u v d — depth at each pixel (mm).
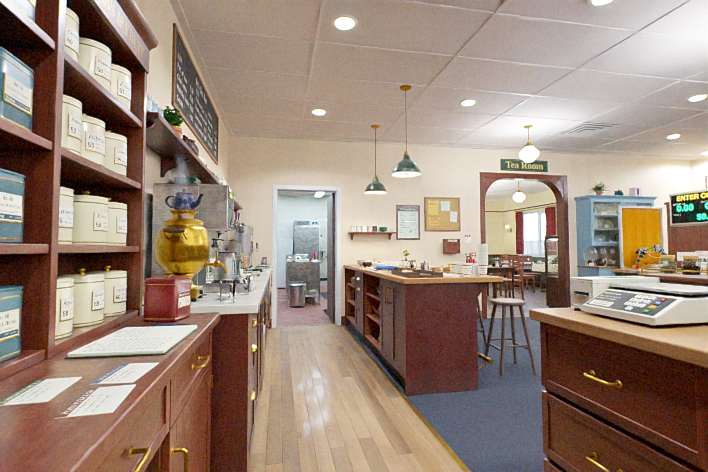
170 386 939
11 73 782
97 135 1169
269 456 2088
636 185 6852
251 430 2006
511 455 2093
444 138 5694
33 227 881
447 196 6119
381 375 3421
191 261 1746
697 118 4840
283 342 4639
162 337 1042
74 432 526
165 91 2440
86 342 1036
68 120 994
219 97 4134
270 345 4496
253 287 2357
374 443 2225
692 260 1423
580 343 1264
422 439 2271
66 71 1010
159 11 2309
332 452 2128
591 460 1166
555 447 1375
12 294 798
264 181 5561
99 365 830
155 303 1331
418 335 2978
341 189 5782
